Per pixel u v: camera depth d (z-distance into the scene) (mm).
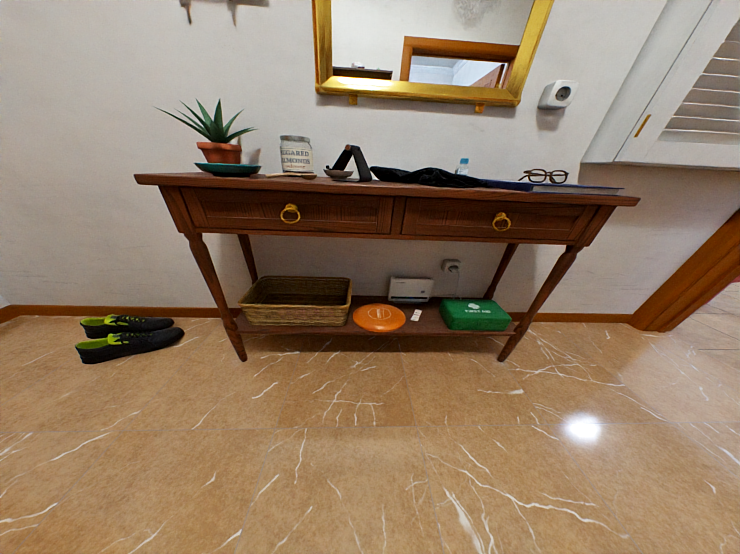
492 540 498
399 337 1086
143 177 486
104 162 754
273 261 993
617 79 675
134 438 645
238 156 646
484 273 1069
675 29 568
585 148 778
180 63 624
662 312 1148
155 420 692
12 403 718
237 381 828
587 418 762
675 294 1095
